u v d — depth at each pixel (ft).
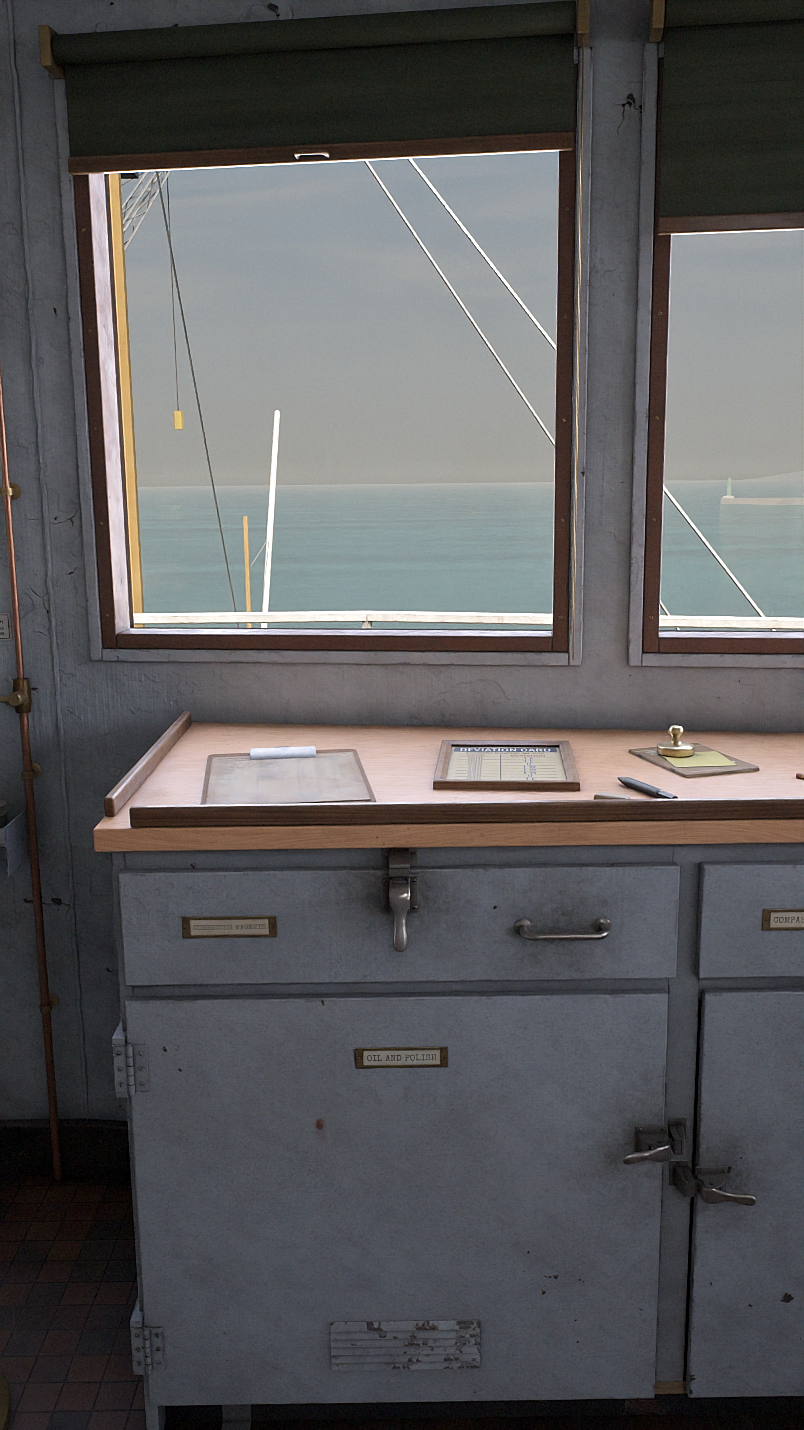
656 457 6.138
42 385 6.529
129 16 6.089
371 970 4.816
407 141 5.909
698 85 5.712
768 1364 5.189
